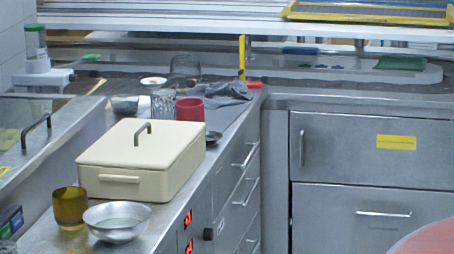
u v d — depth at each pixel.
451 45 5.669
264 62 3.692
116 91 3.296
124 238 2.185
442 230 2.497
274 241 3.645
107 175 2.408
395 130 3.385
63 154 2.487
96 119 2.699
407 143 3.397
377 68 3.606
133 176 2.401
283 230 3.619
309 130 3.436
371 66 3.646
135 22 3.450
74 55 3.813
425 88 3.505
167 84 3.366
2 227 2.118
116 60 3.734
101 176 2.409
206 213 2.775
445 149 3.384
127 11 3.578
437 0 3.657
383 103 3.344
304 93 3.386
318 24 3.407
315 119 3.415
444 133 3.360
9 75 3.134
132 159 2.419
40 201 2.368
